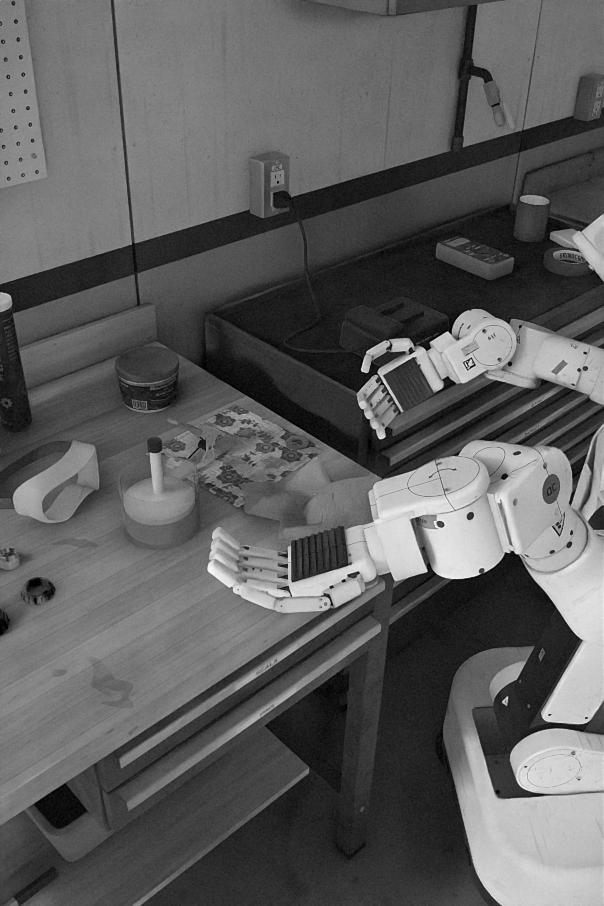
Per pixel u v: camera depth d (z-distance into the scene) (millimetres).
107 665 1100
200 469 1434
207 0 1557
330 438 1677
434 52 2011
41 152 1443
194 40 1575
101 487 1394
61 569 1240
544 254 2159
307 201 1944
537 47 2264
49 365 1635
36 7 1358
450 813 1939
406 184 2147
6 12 1305
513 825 1502
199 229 1772
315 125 1862
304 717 2144
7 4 1301
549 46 2297
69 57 1430
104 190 1585
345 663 1411
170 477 1334
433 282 2011
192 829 1680
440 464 884
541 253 2164
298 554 900
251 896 1778
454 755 1730
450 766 1764
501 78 2219
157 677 1087
